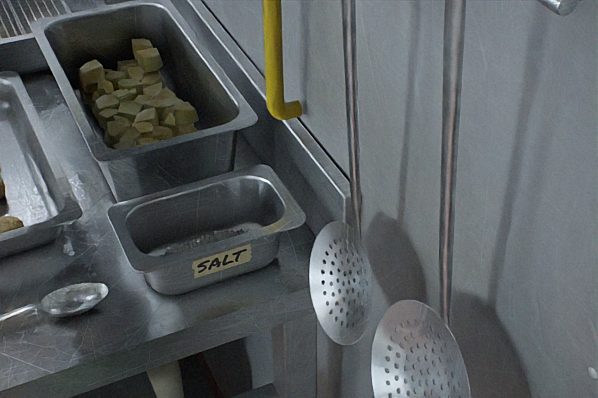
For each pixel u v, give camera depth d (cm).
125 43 118.1
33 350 84.3
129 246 85.5
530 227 60.6
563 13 43.2
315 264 85.0
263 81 101.4
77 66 116.9
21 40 116.6
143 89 111.9
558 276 59.2
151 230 92.2
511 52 57.2
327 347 108.5
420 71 68.7
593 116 51.7
